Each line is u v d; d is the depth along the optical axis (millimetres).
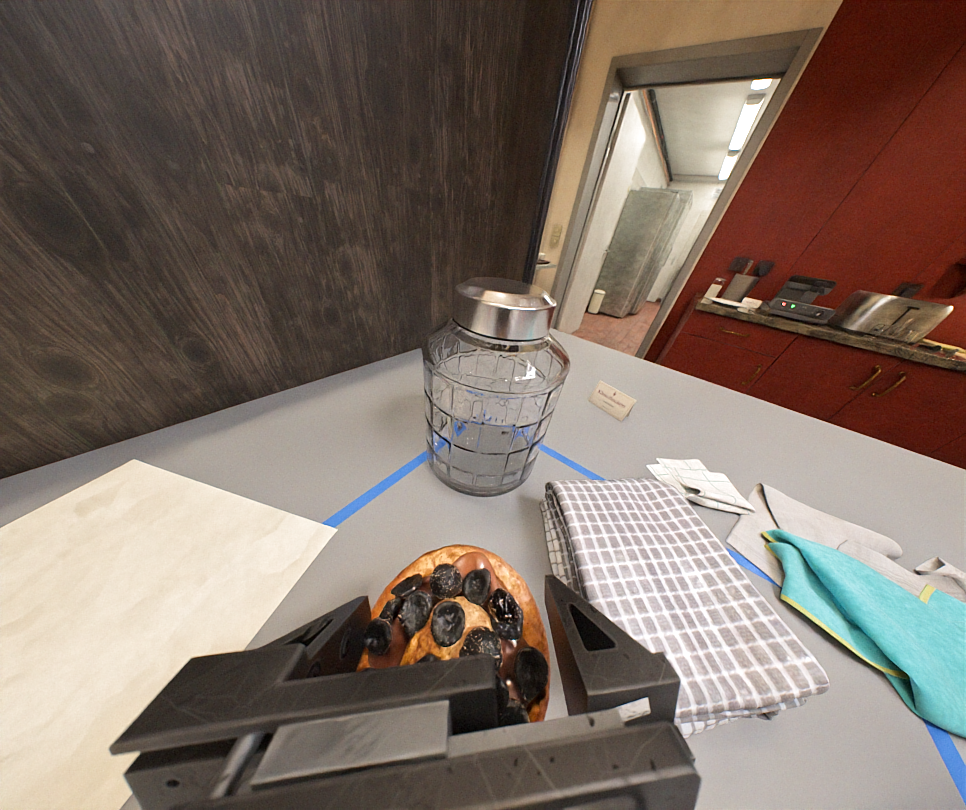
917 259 1348
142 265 259
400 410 418
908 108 1198
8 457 247
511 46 470
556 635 107
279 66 272
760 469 422
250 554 225
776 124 1417
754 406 615
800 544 281
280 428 351
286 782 51
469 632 101
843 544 301
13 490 242
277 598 203
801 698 159
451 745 57
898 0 1114
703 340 1564
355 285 437
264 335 366
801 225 1513
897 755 181
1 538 210
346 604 107
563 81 600
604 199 2366
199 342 317
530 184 685
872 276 1448
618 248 4211
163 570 208
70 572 199
